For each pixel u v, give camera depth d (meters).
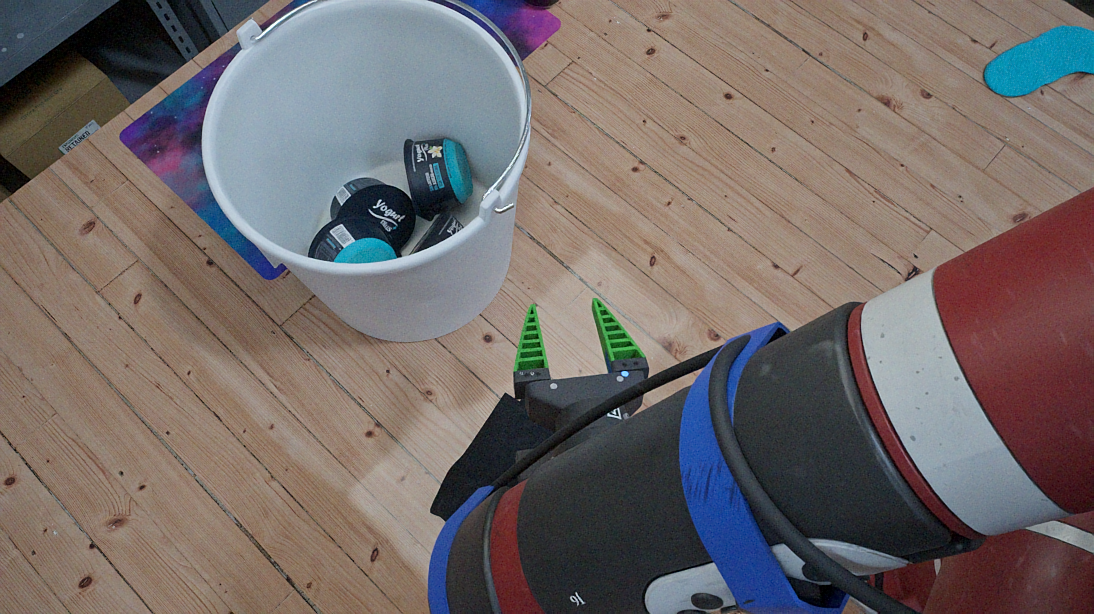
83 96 1.779
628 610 0.315
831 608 0.278
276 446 0.875
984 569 0.489
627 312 0.937
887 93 1.056
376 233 0.874
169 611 0.812
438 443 0.878
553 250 0.967
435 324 0.866
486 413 0.891
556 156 1.016
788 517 0.252
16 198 0.988
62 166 1.005
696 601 0.291
